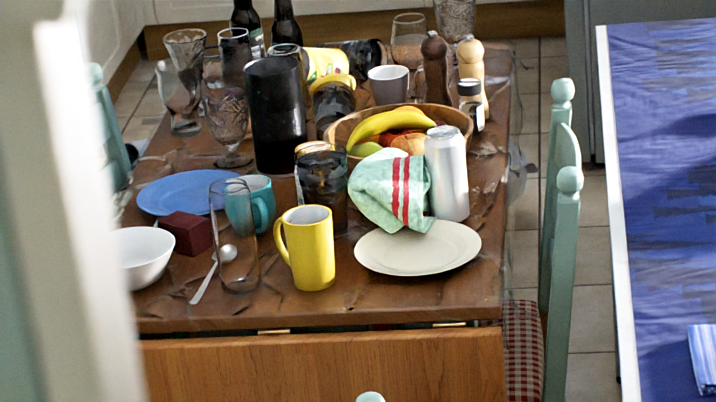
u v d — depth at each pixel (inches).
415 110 122.59
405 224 109.27
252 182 114.29
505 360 115.70
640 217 103.75
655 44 131.33
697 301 93.41
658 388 85.60
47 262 20.88
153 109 221.98
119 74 229.01
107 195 22.16
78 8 19.44
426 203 111.90
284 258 106.76
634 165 110.91
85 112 21.36
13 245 20.92
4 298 21.15
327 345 102.14
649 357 88.46
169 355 103.51
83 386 21.57
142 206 117.79
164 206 118.69
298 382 103.32
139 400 23.22
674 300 93.78
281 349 102.57
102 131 131.12
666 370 87.11
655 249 99.64
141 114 220.74
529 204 183.73
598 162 188.29
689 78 124.07
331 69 135.71
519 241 175.76
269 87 119.09
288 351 102.57
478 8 231.62
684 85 122.91
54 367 21.50
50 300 21.10
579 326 158.22
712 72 124.70
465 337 101.00
